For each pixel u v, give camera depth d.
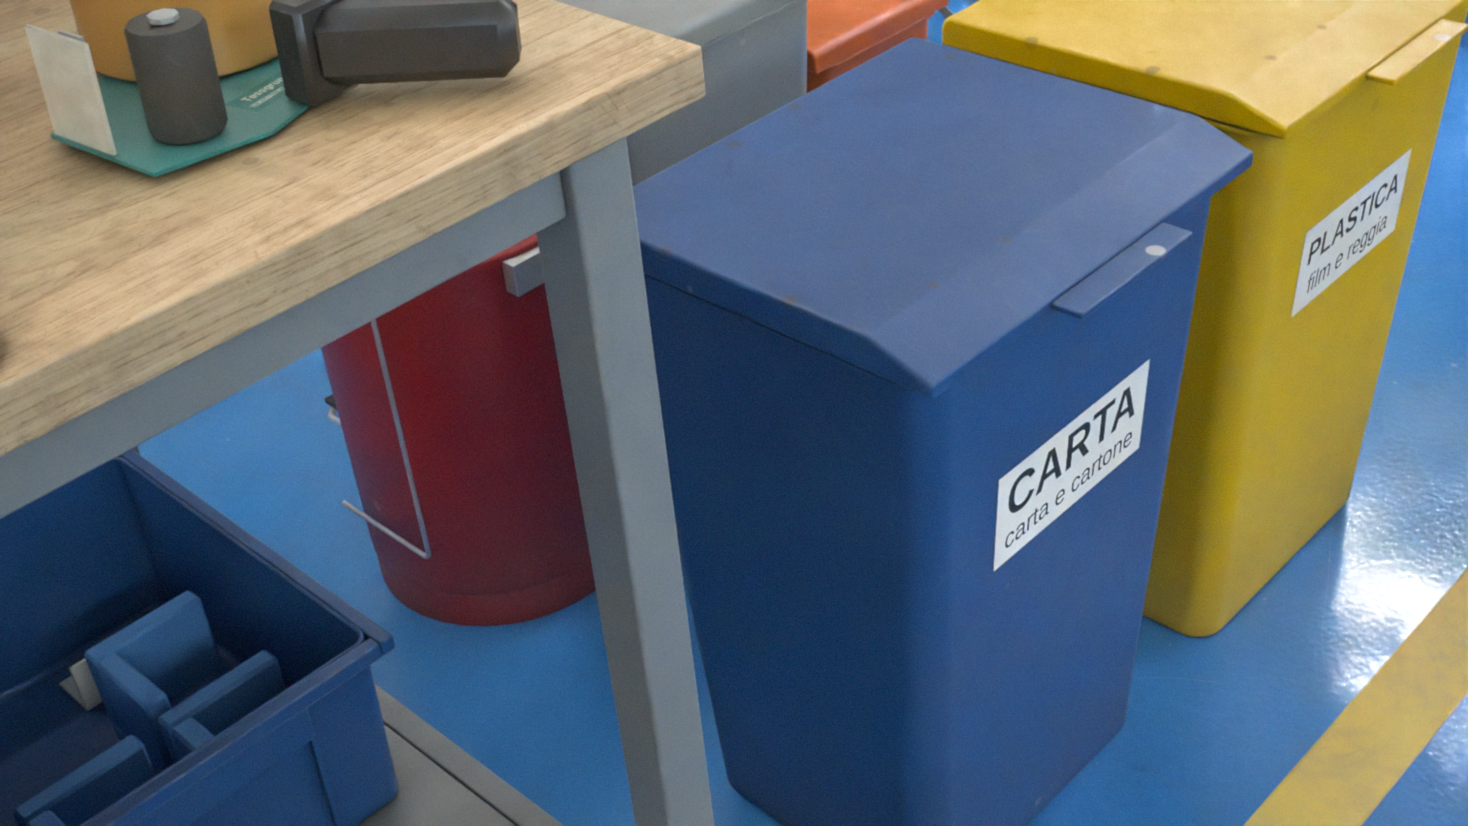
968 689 1.350
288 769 1.253
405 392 1.682
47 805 1.240
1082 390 1.289
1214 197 1.440
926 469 1.174
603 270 0.895
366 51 0.799
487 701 1.761
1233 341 1.512
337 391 1.758
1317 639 1.737
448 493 1.750
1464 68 2.787
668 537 1.018
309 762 1.267
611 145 0.867
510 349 1.670
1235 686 1.693
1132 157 1.288
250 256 0.703
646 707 1.073
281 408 2.243
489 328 1.647
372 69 0.804
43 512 1.453
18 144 0.814
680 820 1.137
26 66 0.895
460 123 0.793
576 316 0.914
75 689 1.482
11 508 0.700
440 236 0.816
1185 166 1.290
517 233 0.852
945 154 1.315
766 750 1.537
